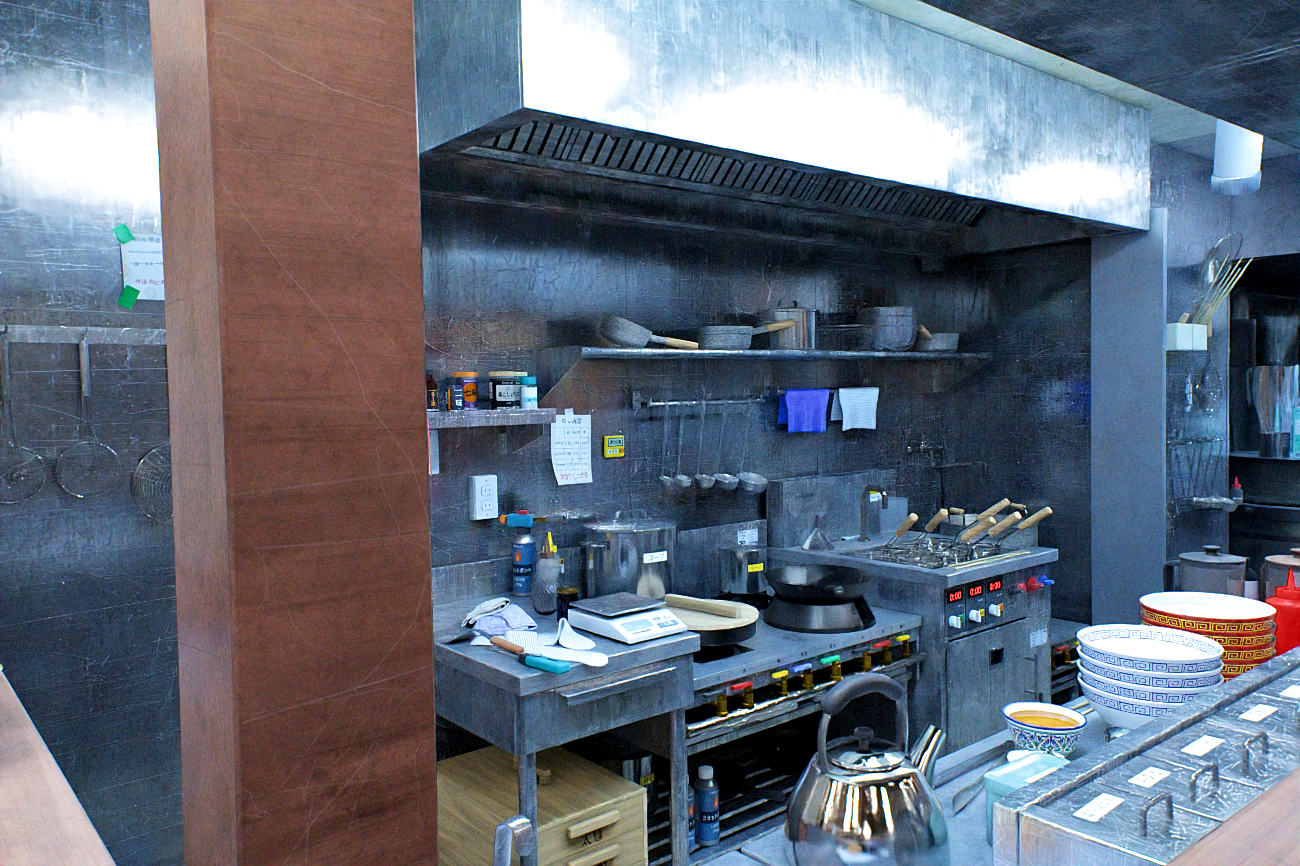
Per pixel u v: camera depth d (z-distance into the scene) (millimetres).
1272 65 1325
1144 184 3495
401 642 234
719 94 2152
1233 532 5042
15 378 2042
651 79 2026
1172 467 4058
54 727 2100
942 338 3845
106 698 2161
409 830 237
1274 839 692
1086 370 3796
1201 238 4279
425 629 238
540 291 2865
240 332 209
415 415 236
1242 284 5753
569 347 2686
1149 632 1640
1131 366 3616
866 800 1112
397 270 232
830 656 2713
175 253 232
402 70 232
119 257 2159
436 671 2232
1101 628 1649
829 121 2392
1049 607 3346
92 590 2138
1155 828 908
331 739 224
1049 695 3355
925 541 3584
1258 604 1708
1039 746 1445
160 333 2210
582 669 2040
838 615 2798
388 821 233
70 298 2101
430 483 2648
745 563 3113
